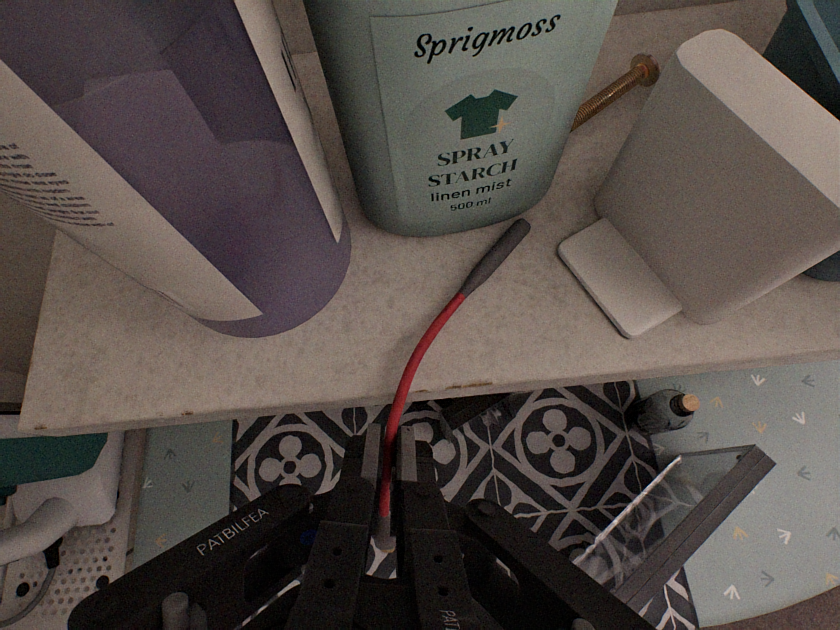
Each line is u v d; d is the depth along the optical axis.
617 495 0.486
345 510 0.128
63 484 0.513
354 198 0.215
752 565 0.458
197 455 0.527
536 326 0.189
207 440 0.532
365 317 0.195
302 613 0.089
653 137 0.153
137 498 0.994
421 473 0.157
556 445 0.506
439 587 0.101
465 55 0.118
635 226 0.184
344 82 0.131
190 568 0.105
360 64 0.122
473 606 0.097
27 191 0.096
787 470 0.485
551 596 0.110
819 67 0.152
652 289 0.186
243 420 0.536
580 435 0.508
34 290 0.478
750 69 0.129
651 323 0.182
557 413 0.517
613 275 0.189
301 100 0.127
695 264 0.166
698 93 0.131
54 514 0.493
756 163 0.126
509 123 0.145
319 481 0.508
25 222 0.369
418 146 0.148
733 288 0.156
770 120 0.123
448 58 0.118
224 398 0.187
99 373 0.194
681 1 0.241
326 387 0.186
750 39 0.233
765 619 1.157
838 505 0.471
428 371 0.186
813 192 0.117
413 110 0.134
